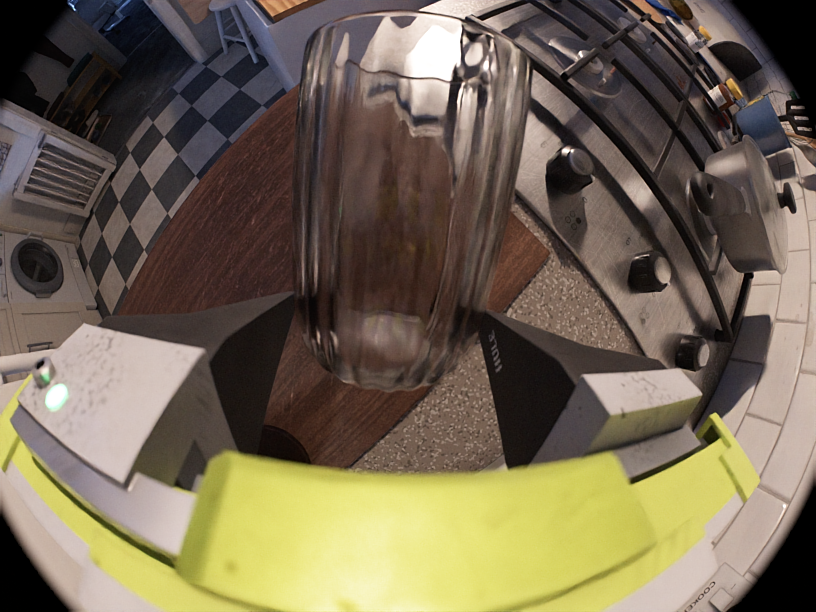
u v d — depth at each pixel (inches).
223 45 40.37
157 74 43.47
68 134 24.57
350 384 9.10
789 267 5.61
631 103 8.99
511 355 3.14
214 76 43.92
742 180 4.89
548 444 2.18
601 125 7.95
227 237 8.99
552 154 8.97
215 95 44.03
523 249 9.11
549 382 2.34
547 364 2.41
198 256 8.98
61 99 24.42
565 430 1.99
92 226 43.87
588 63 7.66
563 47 8.82
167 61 43.44
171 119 43.92
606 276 9.05
